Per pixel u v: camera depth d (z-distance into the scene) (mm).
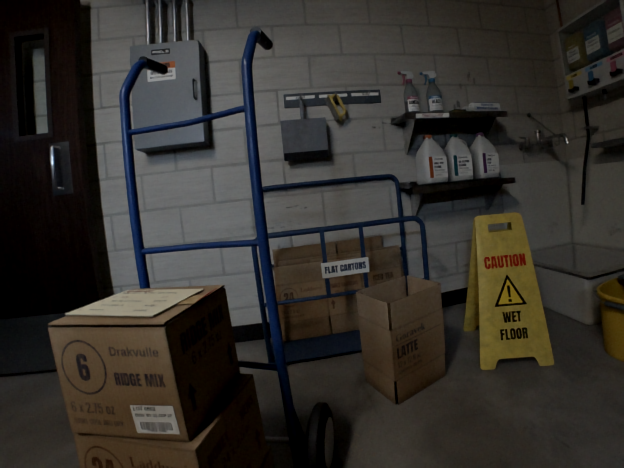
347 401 1012
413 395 1000
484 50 1812
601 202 1698
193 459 382
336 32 1646
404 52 1719
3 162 1250
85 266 1317
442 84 1763
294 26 1605
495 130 1828
